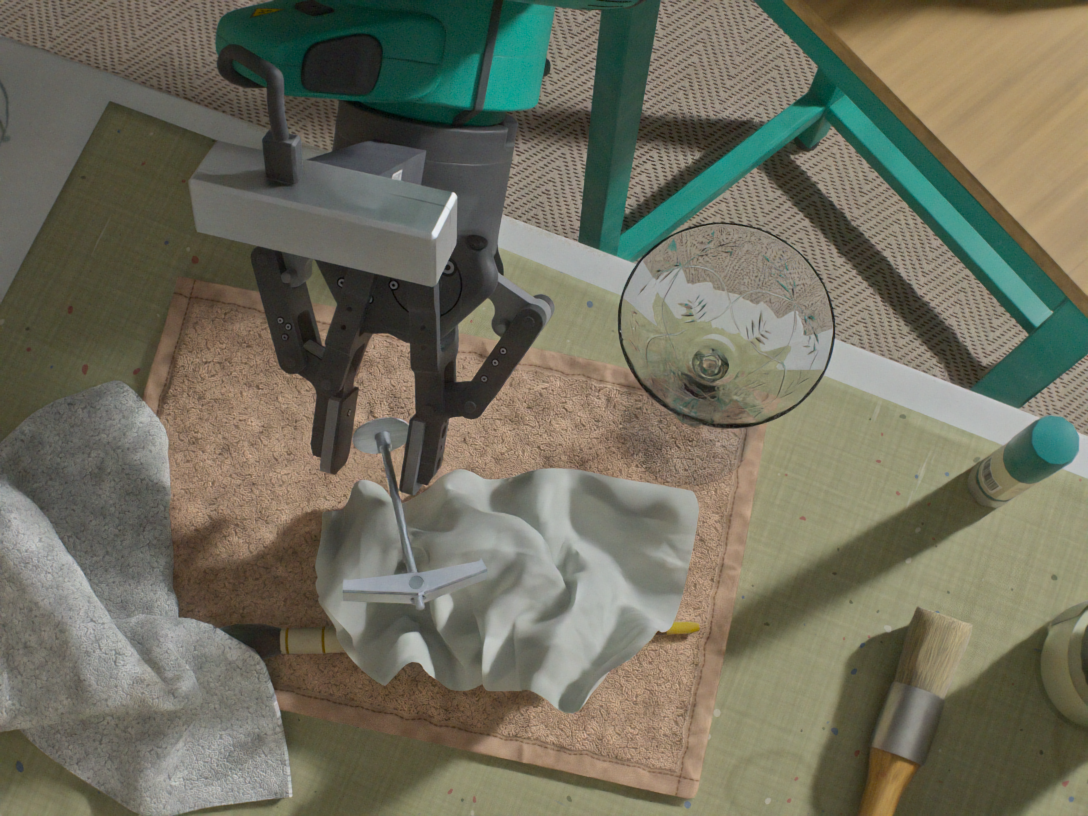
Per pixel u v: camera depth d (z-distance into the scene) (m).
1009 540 0.725
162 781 0.678
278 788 0.683
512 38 0.565
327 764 0.692
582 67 1.807
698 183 1.624
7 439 0.696
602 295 0.754
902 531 0.725
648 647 0.705
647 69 1.140
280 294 0.638
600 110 1.203
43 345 0.743
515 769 0.693
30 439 0.701
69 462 0.712
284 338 0.644
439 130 0.575
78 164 0.769
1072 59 0.812
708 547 0.717
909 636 0.693
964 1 0.820
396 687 0.698
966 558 0.722
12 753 0.691
